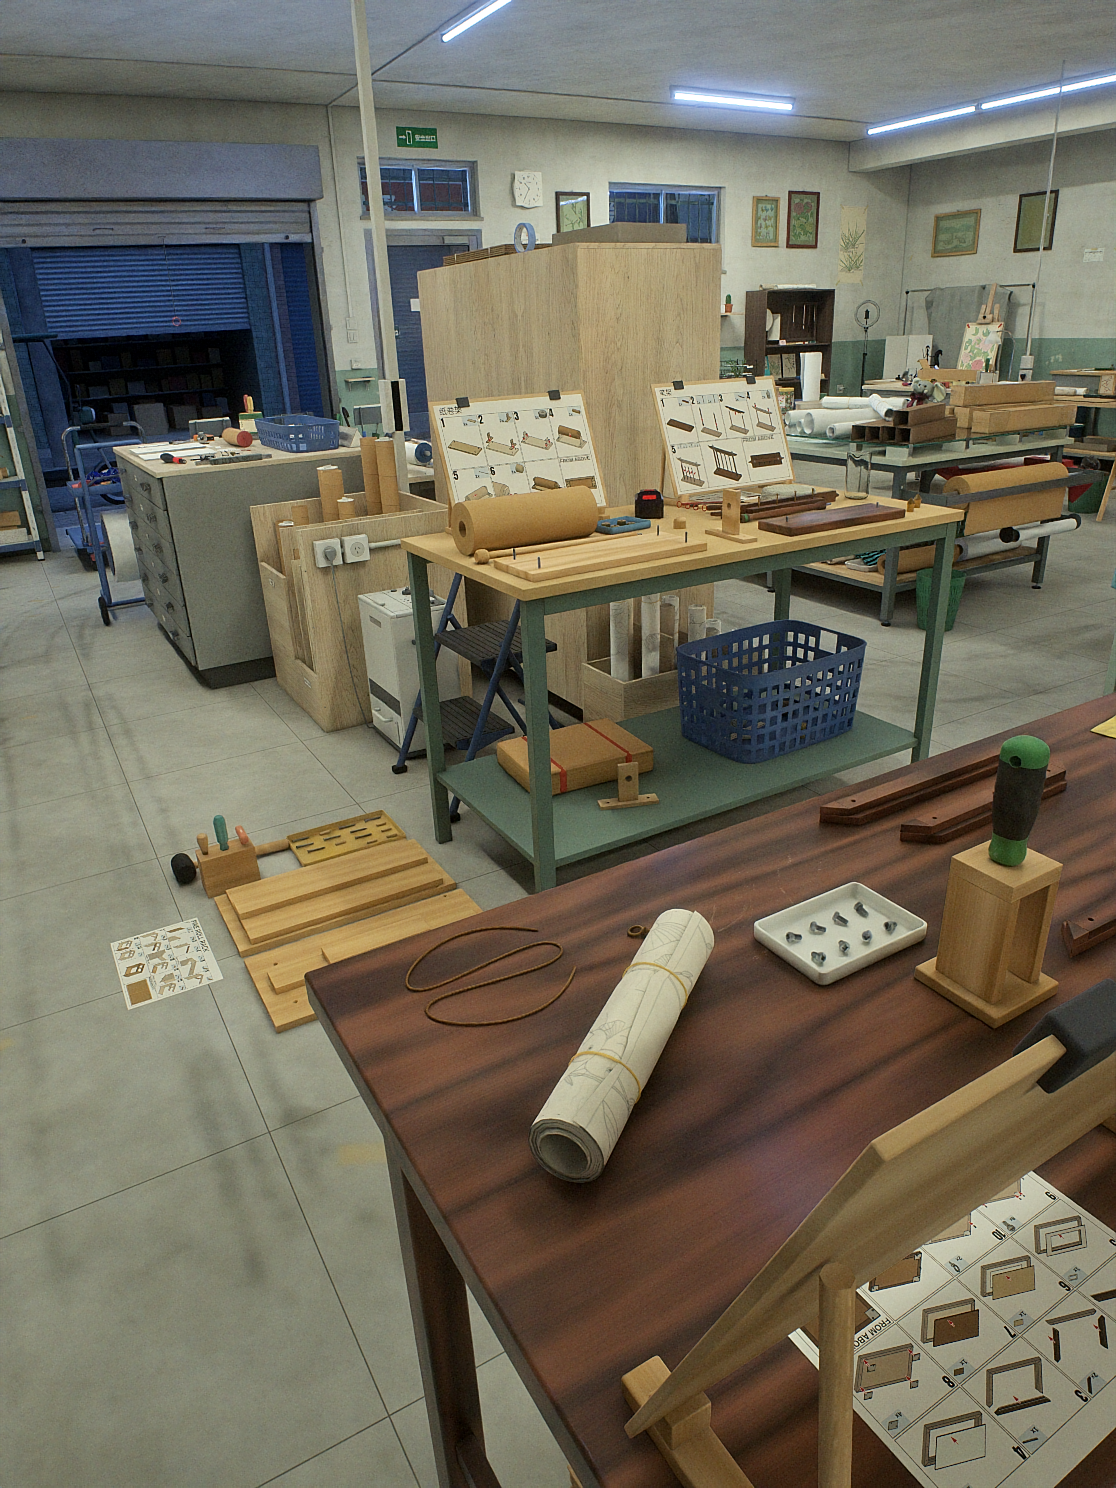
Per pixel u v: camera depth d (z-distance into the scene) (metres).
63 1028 2.046
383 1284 1.460
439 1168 0.639
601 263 2.803
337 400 7.600
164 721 3.705
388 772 3.187
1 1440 1.254
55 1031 2.038
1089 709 1.318
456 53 5.804
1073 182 8.378
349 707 3.537
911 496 4.153
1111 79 6.622
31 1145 1.742
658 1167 0.633
